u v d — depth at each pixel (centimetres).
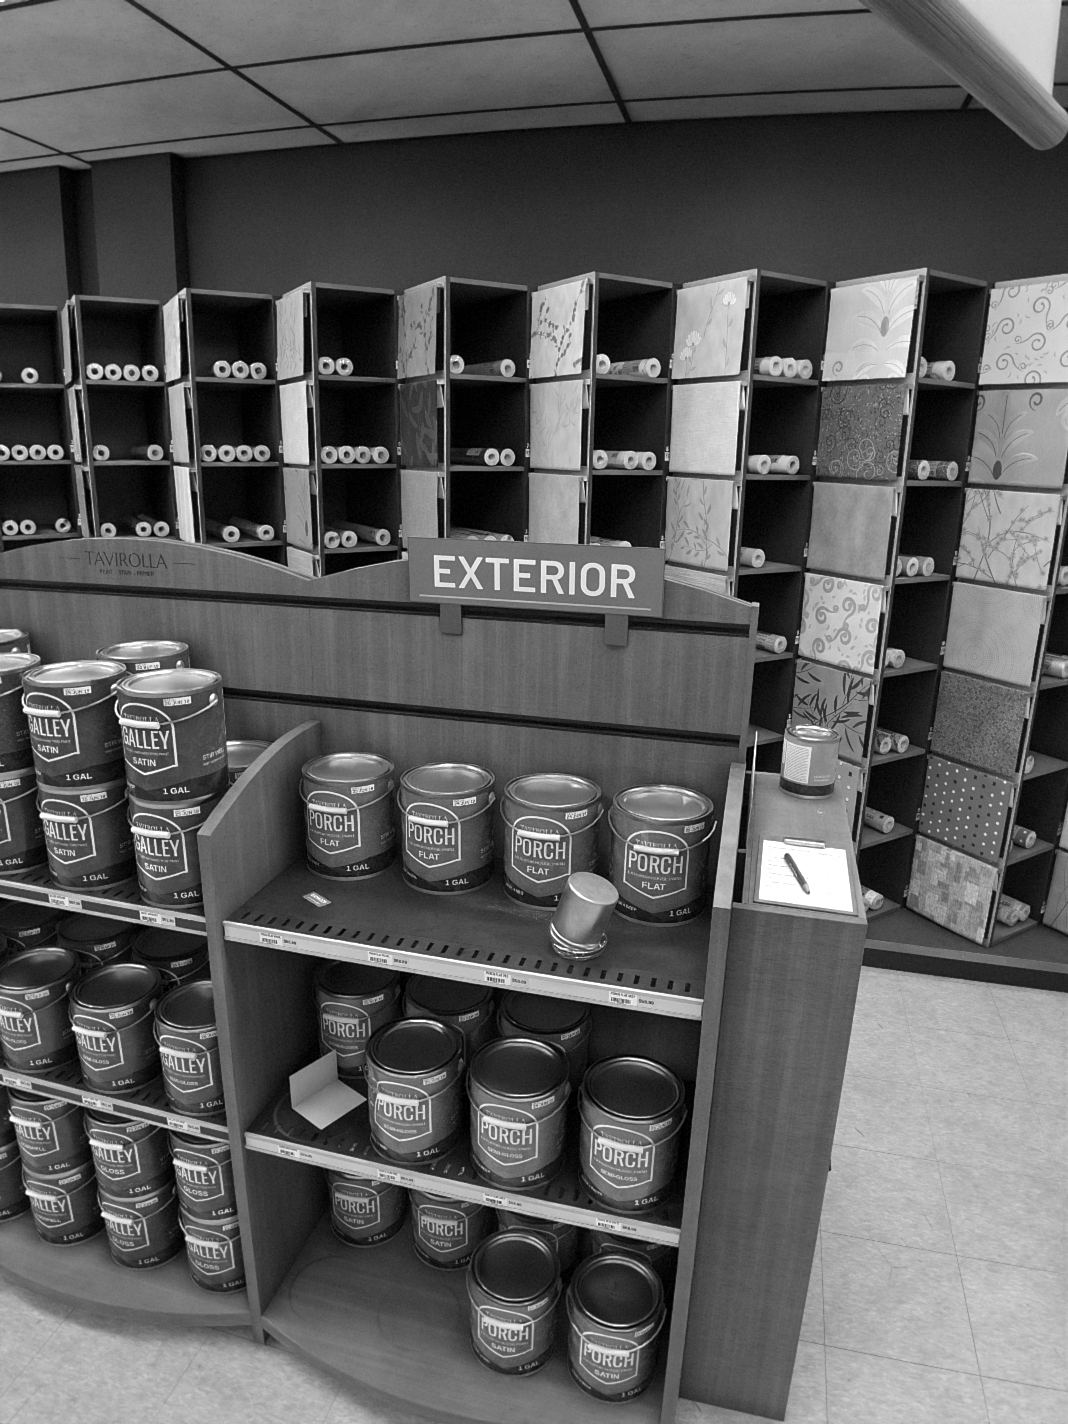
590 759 165.5
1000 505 280.6
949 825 311.5
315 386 315.7
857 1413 164.0
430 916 152.9
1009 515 278.5
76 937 190.4
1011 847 303.4
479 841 160.1
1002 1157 228.2
